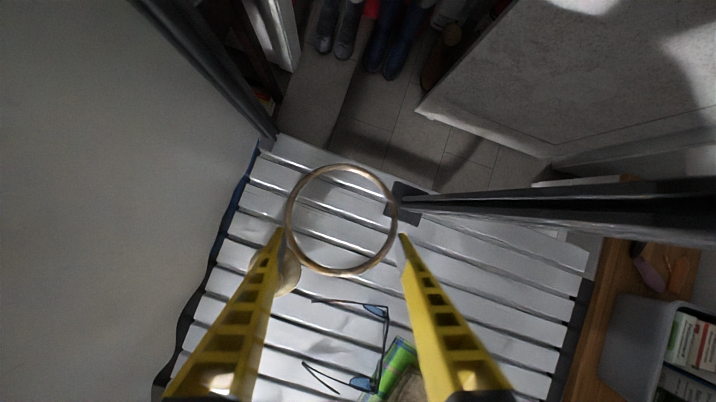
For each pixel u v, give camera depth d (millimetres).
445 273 420
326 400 395
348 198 410
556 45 692
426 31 1391
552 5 588
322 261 402
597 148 1194
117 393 273
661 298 932
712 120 757
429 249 420
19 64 102
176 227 272
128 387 288
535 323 432
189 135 226
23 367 153
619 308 886
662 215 86
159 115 184
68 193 142
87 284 181
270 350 390
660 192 89
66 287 165
